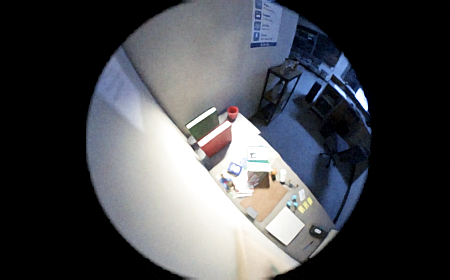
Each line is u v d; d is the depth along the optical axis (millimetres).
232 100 1049
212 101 864
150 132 198
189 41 353
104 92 60
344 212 697
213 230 140
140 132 148
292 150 1549
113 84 87
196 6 184
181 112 715
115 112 85
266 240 383
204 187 334
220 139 716
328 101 1393
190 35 326
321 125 1748
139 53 231
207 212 190
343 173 1198
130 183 65
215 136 633
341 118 1542
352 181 977
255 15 347
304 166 1407
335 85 1131
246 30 453
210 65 570
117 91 100
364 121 731
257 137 823
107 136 58
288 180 654
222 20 324
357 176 887
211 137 629
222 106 1015
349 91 992
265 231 500
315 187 1218
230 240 148
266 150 751
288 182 648
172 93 547
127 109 126
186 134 943
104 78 58
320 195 1134
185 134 932
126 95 136
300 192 599
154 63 329
